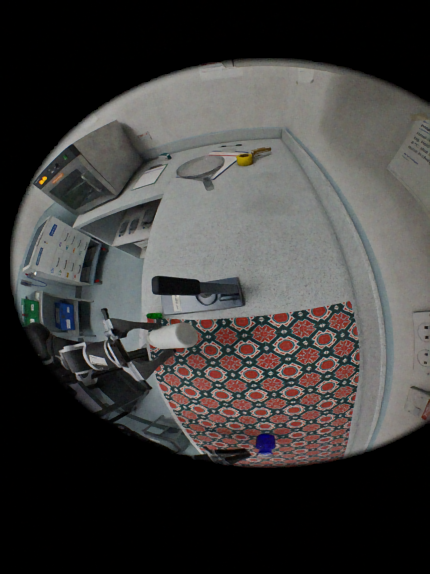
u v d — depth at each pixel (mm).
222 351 337
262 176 562
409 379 159
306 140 488
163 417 698
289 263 424
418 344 167
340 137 283
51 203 569
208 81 233
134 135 470
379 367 239
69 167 226
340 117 226
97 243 1289
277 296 392
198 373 309
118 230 968
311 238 451
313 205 499
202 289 256
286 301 387
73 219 964
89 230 676
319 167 482
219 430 213
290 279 408
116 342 157
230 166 600
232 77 231
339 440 168
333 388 286
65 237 785
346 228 383
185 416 232
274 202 504
